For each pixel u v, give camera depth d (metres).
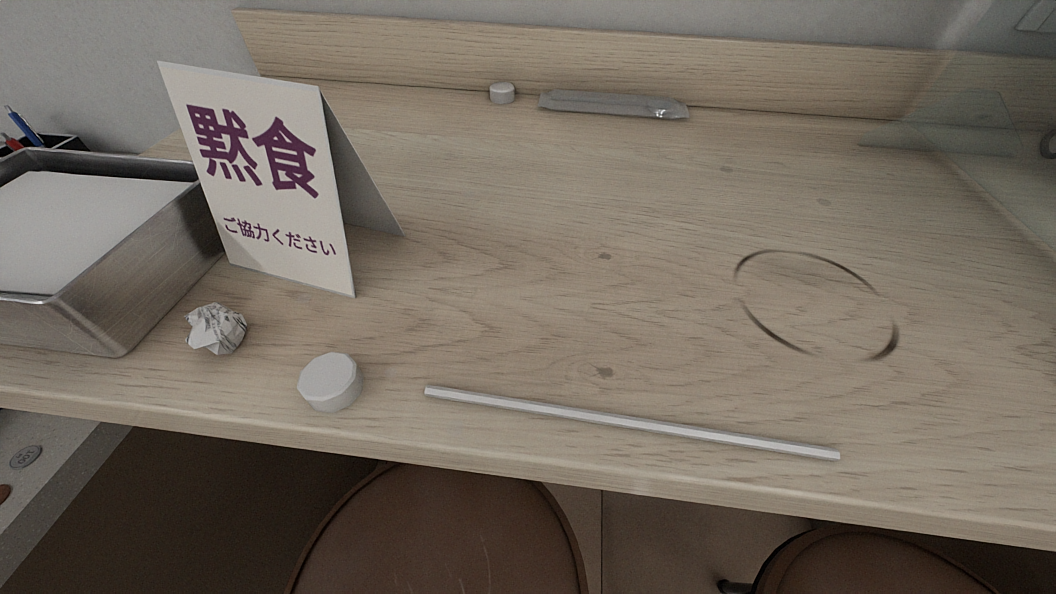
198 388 0.215
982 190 0.363
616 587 0.930
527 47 0.446
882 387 0.224
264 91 0.202
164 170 0.282
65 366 0.222
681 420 0.209
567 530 0.442
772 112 0.465
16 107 0.608
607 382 0.223
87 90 0.572
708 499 0.203
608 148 0.400
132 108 0.584
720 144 0.410
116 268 0.216
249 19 0.460
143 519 0.460
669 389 0.221
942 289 0.277
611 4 0.422
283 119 0.207
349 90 0.482
